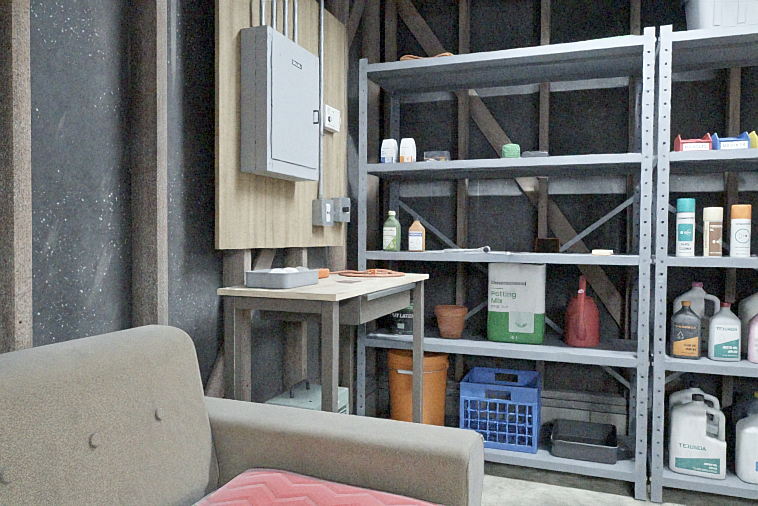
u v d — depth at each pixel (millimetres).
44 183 1314
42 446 983
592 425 2613
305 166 2047
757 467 2134
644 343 2211
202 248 1842
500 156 2940
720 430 2209
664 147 2171
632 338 2646
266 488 1210
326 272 2223
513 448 2454
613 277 2784
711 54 2404
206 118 1853
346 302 1824
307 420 1371
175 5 1707
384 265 3103
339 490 1205
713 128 2620
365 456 1251
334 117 2423
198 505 1178
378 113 3055
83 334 1419
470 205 3021
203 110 1838
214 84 1889
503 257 2395
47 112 1317
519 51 2354
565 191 2853
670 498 2248
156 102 1522
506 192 2955
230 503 1162
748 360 2185
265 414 1415
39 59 1295
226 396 1758
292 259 2312
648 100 2187
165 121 1552
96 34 1441
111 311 1500
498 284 2544
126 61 1534
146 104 1533
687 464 2219
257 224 1949
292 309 1670
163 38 1539
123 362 1183
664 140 2170
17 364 1003
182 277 1756
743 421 2198
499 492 2290
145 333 1303
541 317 2493
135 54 1542
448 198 3061
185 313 1773
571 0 2822
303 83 2020
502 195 2963
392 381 2683
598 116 2791
